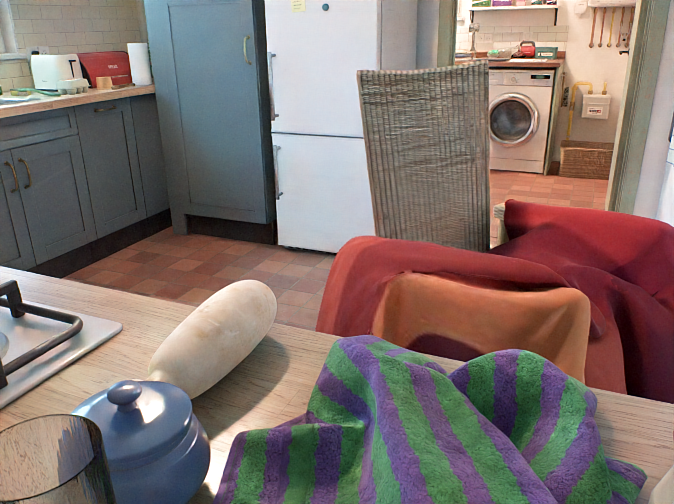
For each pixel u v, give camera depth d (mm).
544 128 4717
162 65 3231
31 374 518
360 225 3043
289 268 3077
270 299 556
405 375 399
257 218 3308
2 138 2539
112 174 3169
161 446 338
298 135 3007
